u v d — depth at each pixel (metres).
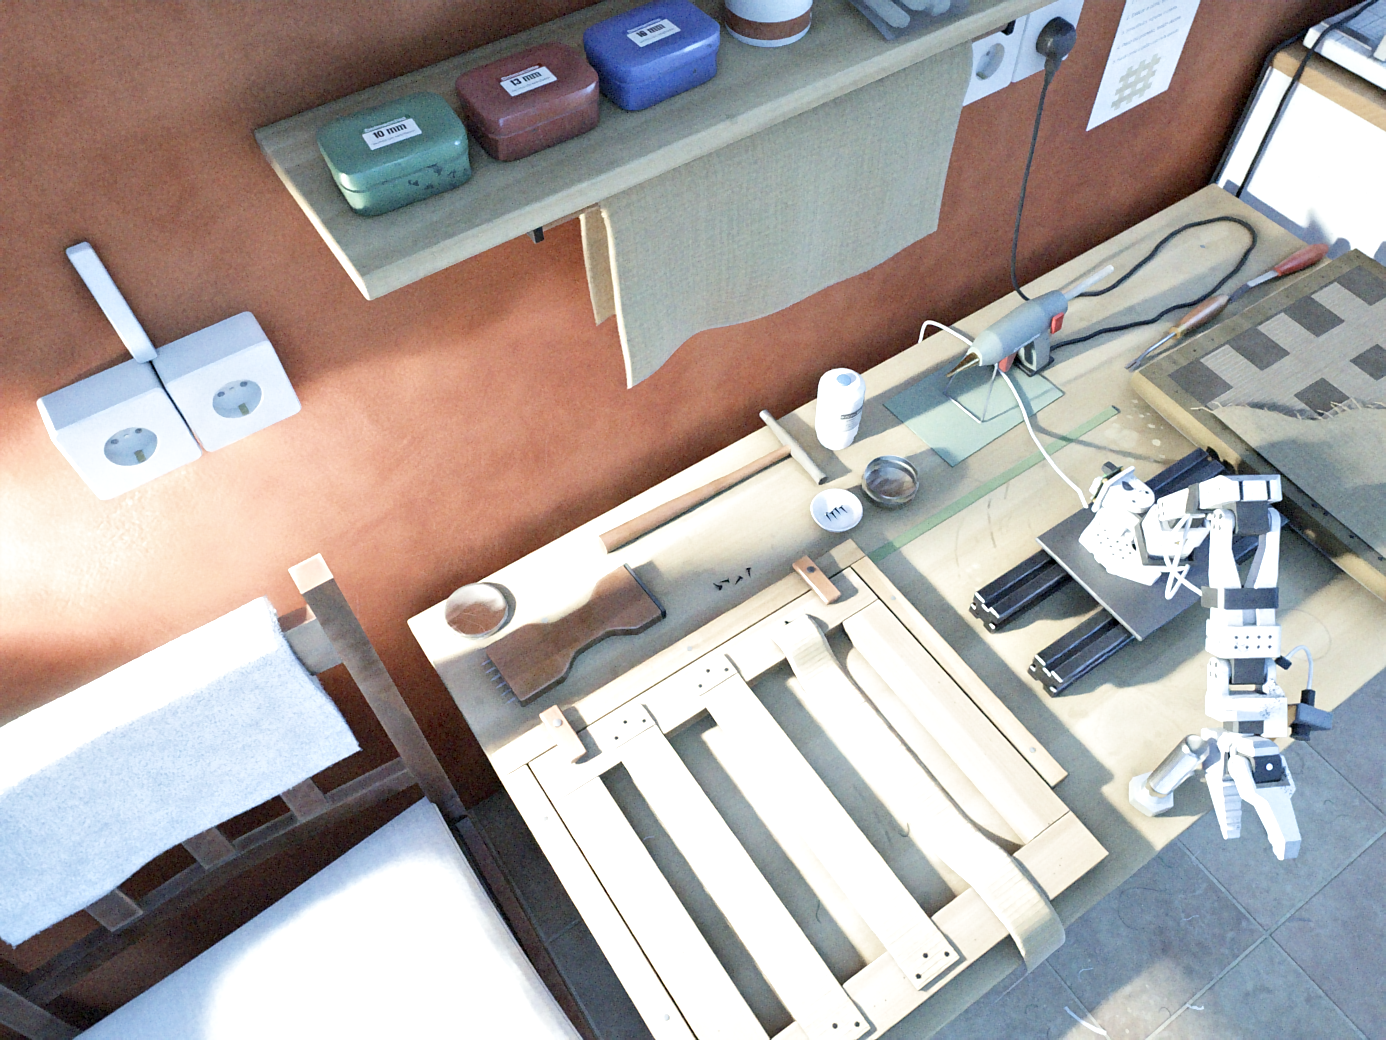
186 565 0.995
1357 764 1.751
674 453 1.343
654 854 1.043
